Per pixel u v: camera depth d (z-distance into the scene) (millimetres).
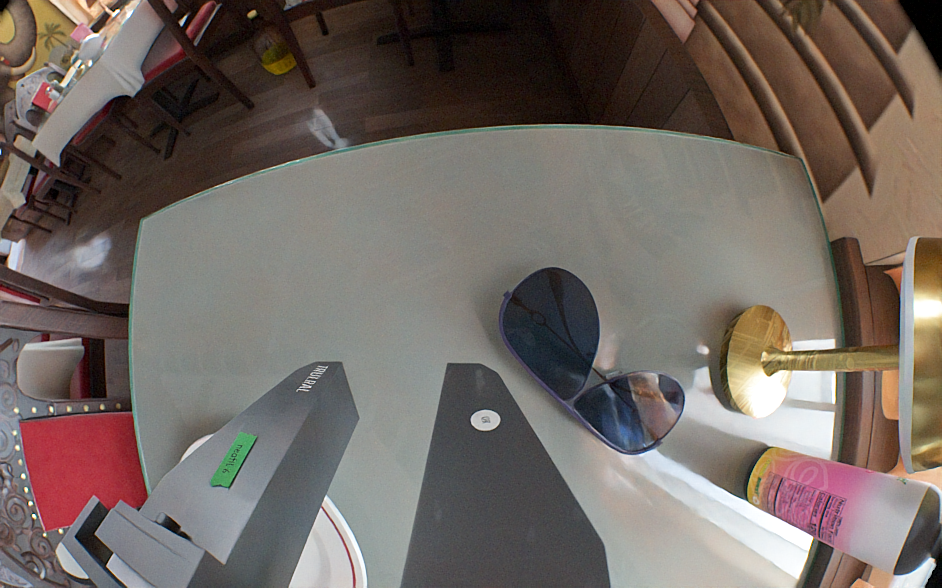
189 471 61
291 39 835
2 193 489
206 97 1173
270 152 1099
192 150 1158
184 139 1179
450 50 1062
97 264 1162
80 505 192
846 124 137
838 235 198
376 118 1074
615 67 651
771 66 215
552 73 1048
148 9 494
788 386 173
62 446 193
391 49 1120
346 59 1133
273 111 1129
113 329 318
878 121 88
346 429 103
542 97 1036
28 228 1313
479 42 1091
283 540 61
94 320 284
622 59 604
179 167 1154
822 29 100
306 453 78
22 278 343
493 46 1084
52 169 806
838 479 89
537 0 1024
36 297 449
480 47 1087
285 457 69
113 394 1056
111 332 314
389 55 1115
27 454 133
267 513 58
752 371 174
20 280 336
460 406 82
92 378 606
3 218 632
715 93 354
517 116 1032
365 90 1097
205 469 62
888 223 117
